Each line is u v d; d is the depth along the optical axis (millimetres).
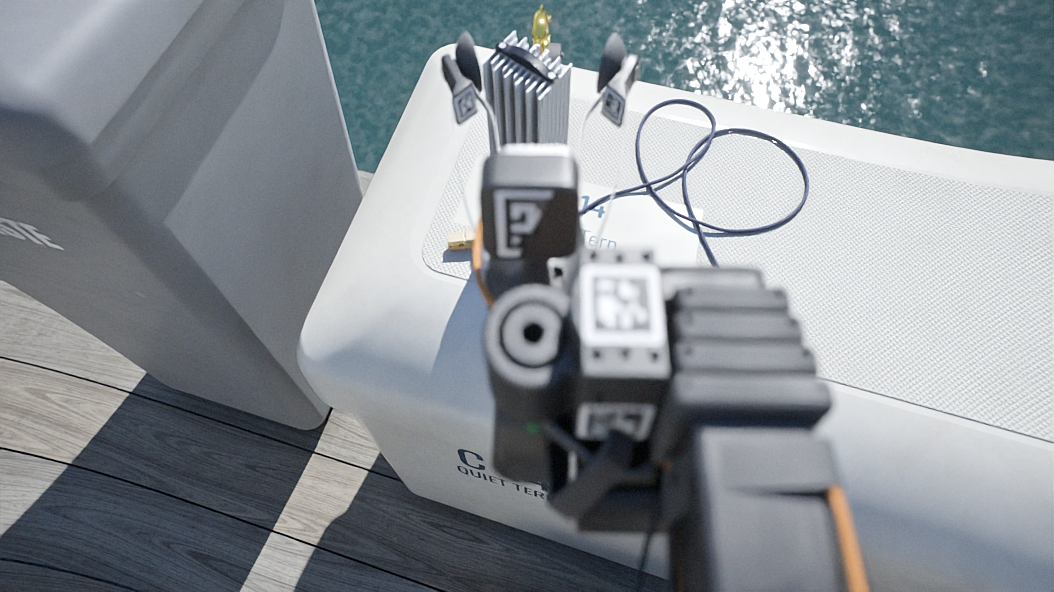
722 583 206
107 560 1202
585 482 275
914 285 731
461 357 720
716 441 228
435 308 730
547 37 741
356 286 752
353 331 743
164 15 628
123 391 1375
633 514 285
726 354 239
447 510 1234
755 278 265
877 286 731
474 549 1200
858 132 853
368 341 739
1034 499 629
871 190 796
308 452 1292
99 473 1302
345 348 745
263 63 823
